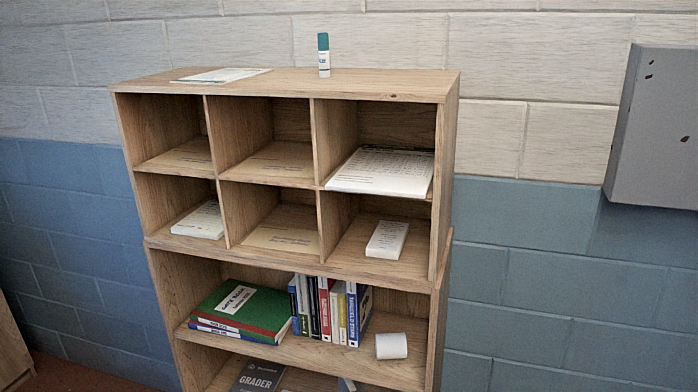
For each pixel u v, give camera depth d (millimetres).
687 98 853
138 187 1118
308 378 1550
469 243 1230
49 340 2151
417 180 938
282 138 1265
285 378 1552
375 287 1358
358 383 1524
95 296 1869
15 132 1618
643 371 1220
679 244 1052
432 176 977
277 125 1253
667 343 1165
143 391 2007
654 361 1197
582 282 1171
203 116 1317
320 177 952
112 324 1915
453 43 1033
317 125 906
